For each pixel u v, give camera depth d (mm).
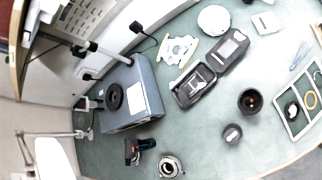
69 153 762
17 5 61
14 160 320
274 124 218
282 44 227
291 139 173
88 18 348
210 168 288
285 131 195
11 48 102
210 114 324
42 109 721
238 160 251
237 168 246
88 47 284
